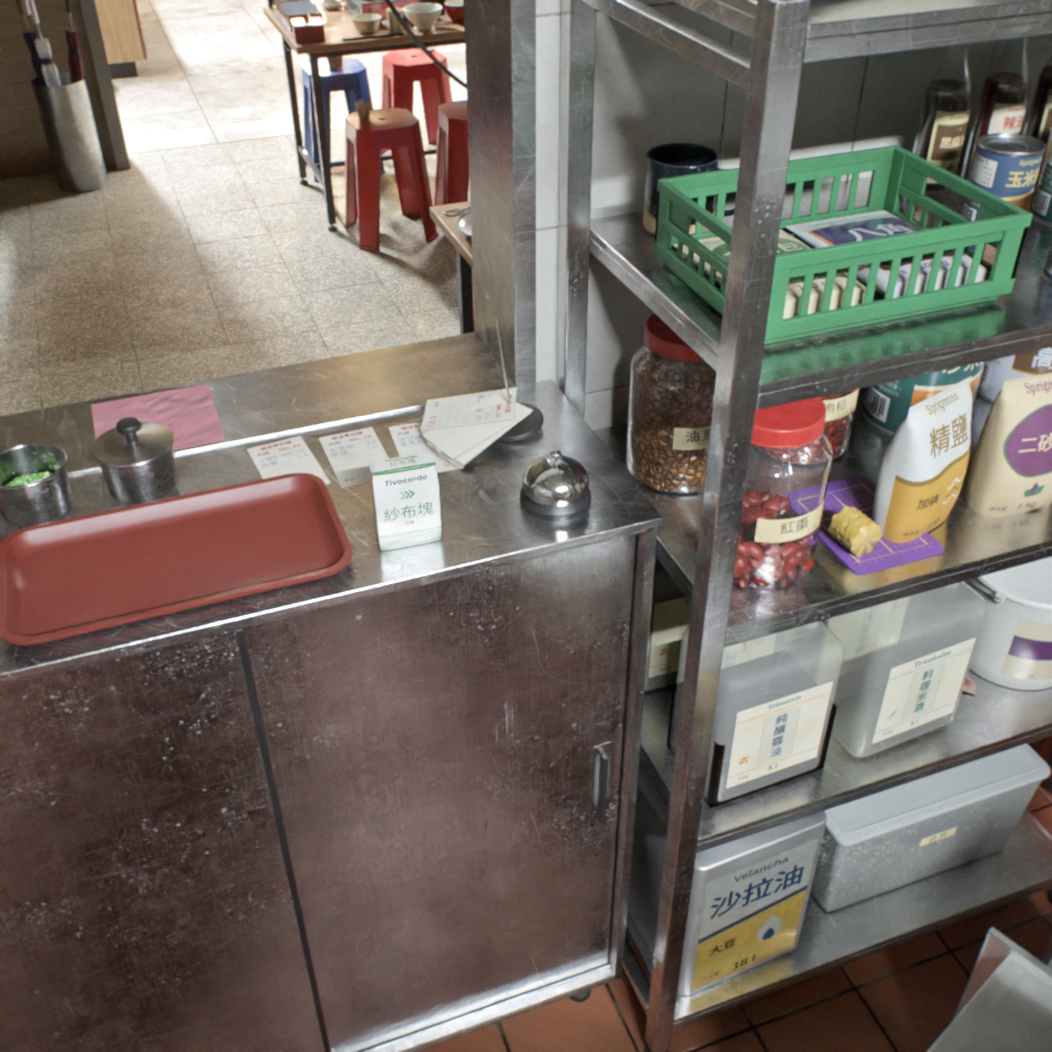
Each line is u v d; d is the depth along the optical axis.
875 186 1.381
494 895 1.649
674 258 1.281
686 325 1.227
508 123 1.339
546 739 1.493
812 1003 1.942
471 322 3.055
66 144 4.921
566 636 1.396
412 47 4.381
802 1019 1.917
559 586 1.343
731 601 1.334
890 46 0.946
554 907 1.722
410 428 1.459
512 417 1.412
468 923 1.666
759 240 1.009
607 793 1.606
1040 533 1.436
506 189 1.397
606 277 1.505
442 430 1.423
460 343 1.639
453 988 1.749
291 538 1.269
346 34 4.334
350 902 1.539
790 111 0.947
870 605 1.367
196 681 1.205
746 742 1.501
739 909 1.730
